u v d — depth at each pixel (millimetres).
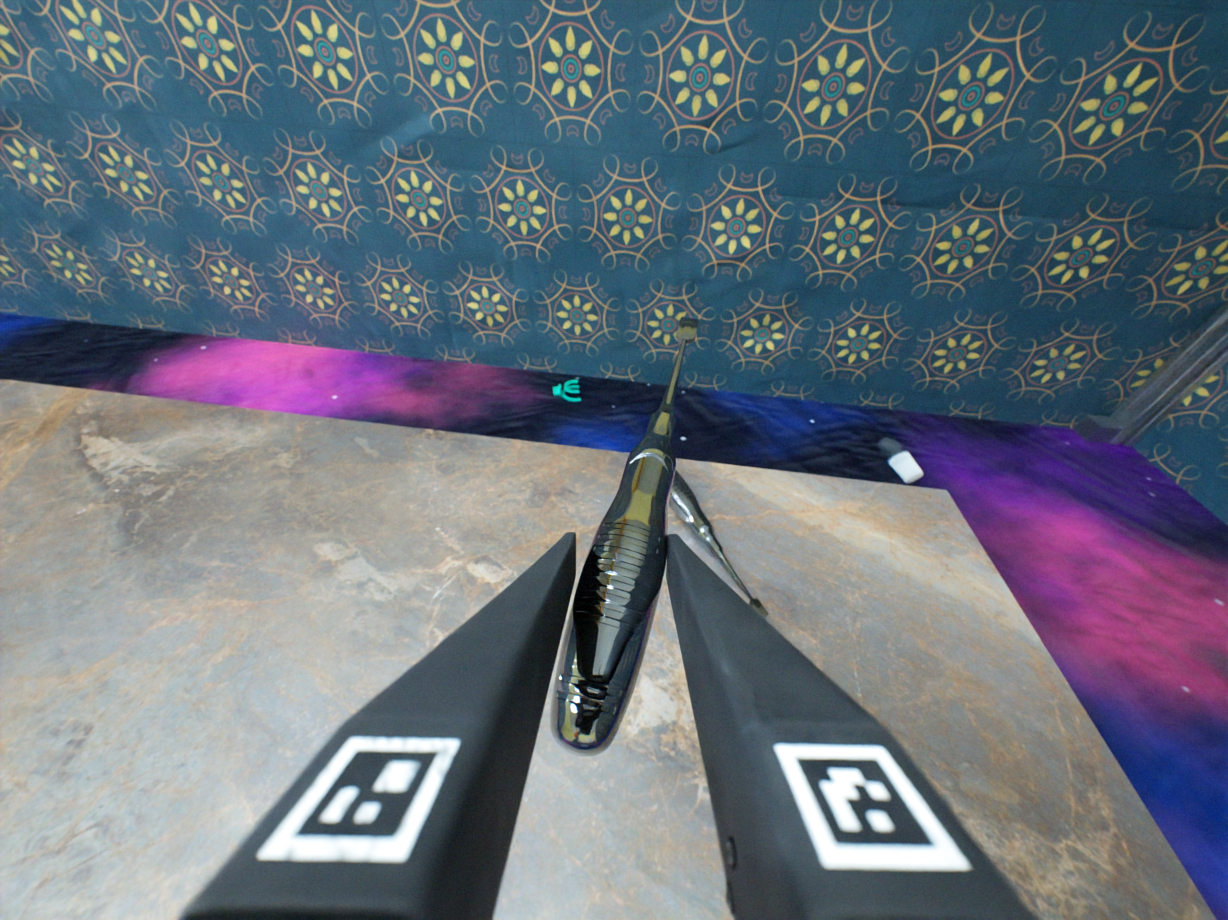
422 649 323
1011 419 596
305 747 273
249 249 564
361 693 298
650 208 477
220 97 455
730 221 476
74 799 249
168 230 559
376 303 594
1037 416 589
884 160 425
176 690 294
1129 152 399
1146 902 240
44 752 265
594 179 465
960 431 576
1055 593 391
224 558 372
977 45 366
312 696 295
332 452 480
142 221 556
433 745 54
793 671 72
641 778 271
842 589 381
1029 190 427
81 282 628
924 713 308
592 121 432
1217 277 457
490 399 574
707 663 81
